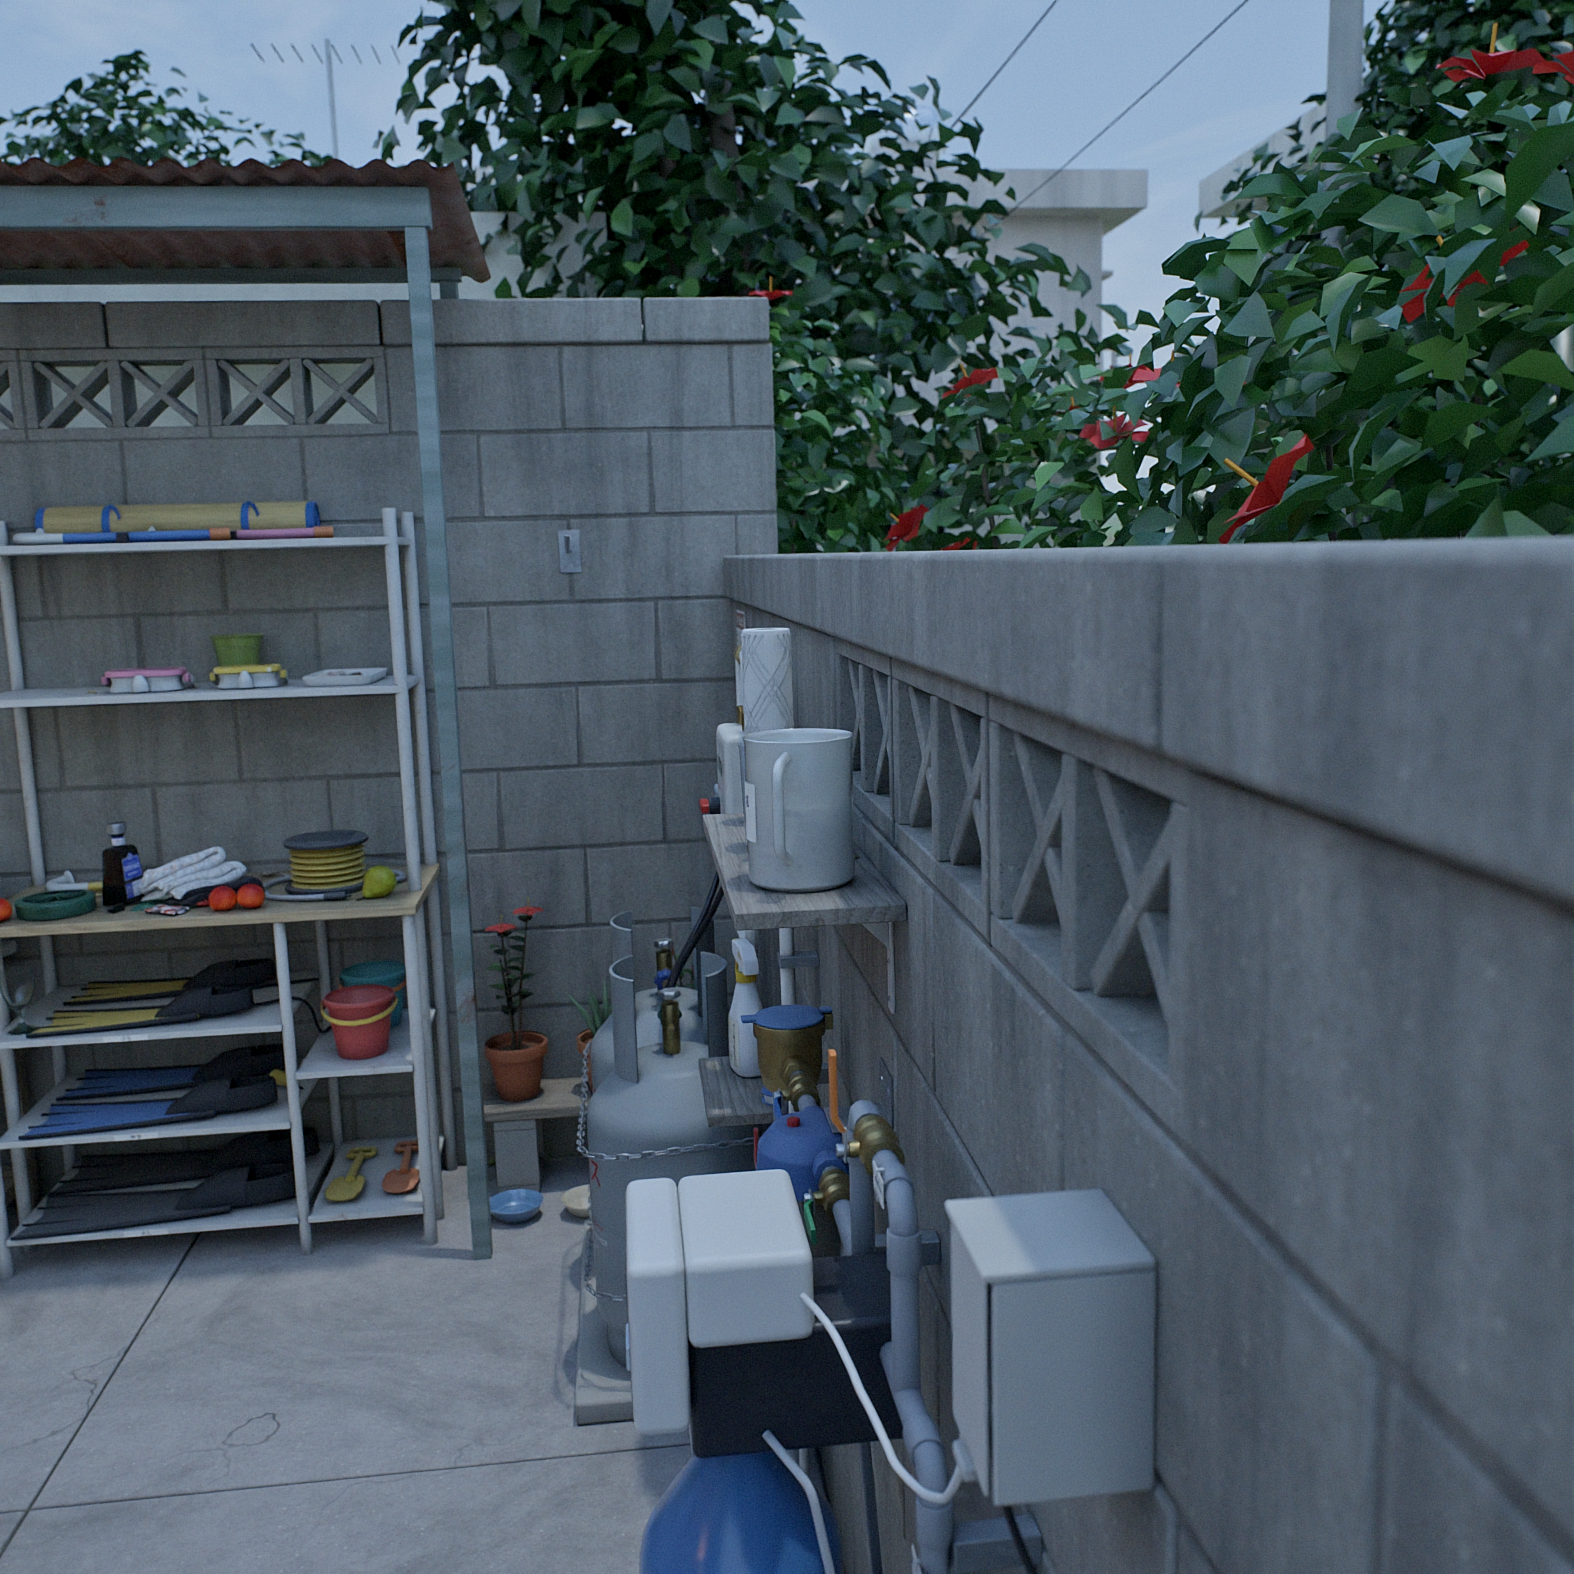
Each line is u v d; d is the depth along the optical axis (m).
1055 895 0.997
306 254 3.333
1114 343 2.980
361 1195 3.356
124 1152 3.620
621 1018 2.627
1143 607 0.716
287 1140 3.511
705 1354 1.179
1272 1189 0.635
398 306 3.387
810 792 1.486
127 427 3.372
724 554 3.581
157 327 3.330
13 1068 3.256
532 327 3.431
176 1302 3.073
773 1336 1.157
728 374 3.519
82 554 3.398
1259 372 2.079
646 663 3.598
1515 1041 0.455
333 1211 3.277
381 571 3.486
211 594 3.447
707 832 1.871
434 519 2.973
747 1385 1.187
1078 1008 0.917
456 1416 2.636
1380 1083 0.539
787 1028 1.861
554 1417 2.625
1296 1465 0.625
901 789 1.497
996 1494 0.792
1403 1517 0.539
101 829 3.496
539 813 3.620
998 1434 0.786
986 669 1.031
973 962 1.180
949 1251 1.330
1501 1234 0.467
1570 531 1.602
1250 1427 0.671
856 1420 1.204
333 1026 3.274
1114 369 2.950
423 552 3.492
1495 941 0.463
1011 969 1.081
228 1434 2.600
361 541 3.168
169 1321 2.996
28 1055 3.555
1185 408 2.034
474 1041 3.147
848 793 1.518
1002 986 1.090
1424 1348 0.516
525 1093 3.556
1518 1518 0.469
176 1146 3.634
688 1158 2.576
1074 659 0.829
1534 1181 0.448
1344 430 2.119
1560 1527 0.451
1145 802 0.874
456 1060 3.688
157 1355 2.868
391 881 3.233
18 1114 3.272
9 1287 3.157
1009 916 1.112
